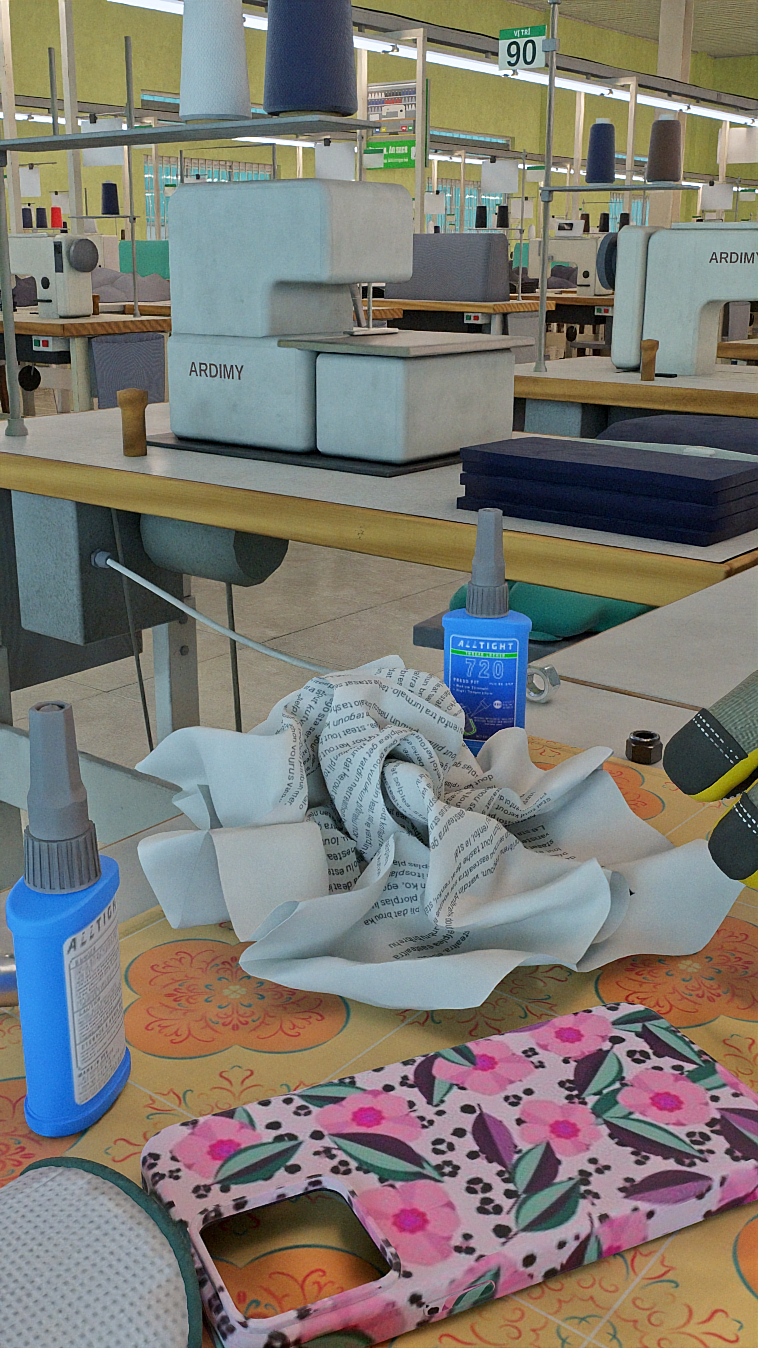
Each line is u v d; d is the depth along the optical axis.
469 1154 0.310
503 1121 0.322
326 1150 0.311
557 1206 0.293
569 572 1.034
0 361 6.566
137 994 0.397
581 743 0.606
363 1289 0.266
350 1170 0.304
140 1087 0.352
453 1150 0.311
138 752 2.646
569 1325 0.274
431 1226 0.287
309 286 1.441
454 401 1.388
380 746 0.433
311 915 0.383
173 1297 0.258
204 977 0.406
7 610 1.824
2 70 5.599
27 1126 0.336
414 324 6.415
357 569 4.184
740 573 0.937
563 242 7.197
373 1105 0.328
